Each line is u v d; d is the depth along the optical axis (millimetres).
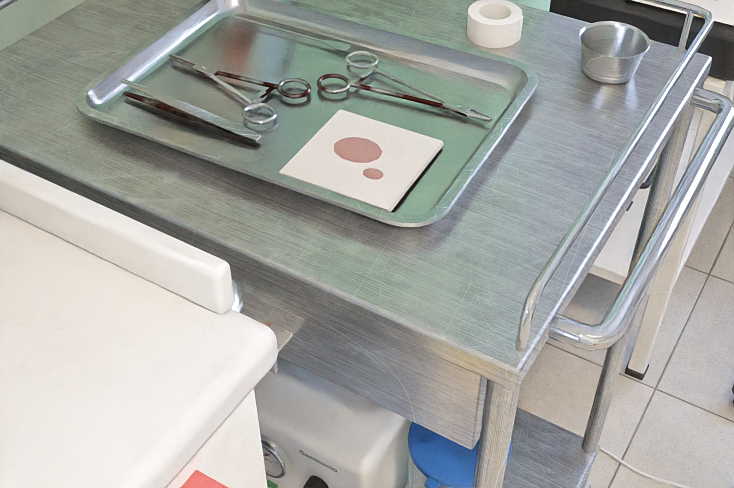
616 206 712
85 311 517
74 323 510
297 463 1111
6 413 465
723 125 795
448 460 1055
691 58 784
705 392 1616
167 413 465
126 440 453
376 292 645
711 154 766
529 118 798
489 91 828
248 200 719
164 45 872
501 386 614
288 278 666
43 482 435
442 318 627
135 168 749
